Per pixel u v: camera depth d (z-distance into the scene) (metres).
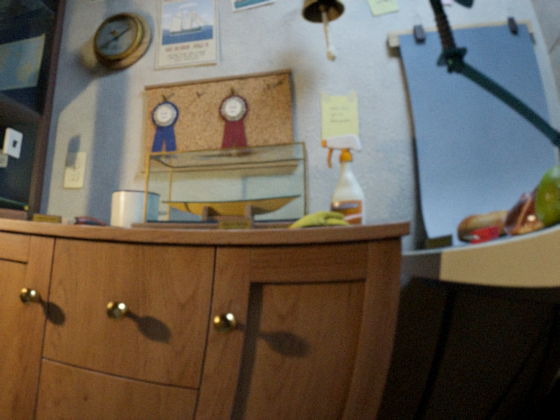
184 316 0.570
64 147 1.349
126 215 0.951
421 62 0.790
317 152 0.920
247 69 1.099
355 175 0.845
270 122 1.005
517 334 0.382
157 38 1.293
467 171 0.641
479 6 0.716
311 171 0.914
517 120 0.567
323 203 0.871
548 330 0.274
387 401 0.574
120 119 1.272
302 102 0.982
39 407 0.629
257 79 1.062
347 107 0.906
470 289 0.335
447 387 0.478
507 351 0.384
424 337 0.590
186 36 1.238
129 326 0.610
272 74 1.039
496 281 0.203
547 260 0.112
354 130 0.875
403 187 0.761
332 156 0.894
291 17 1.068
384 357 0.377
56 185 1.316
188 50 1.217
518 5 0.618
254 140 1.014
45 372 0.652
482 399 0.367
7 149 1.180
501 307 0.464
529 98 0.548
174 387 0.531
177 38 1.254
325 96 0.948
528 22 0.574
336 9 0.902
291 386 0.444
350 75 0.924
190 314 0.567
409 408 0.523
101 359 0.611
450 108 0.712
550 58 0.509
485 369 0.415
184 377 0.530
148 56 1.293
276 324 0.497
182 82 1.181
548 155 0.468
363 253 0.457
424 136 0.740
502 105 0.609
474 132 0.653
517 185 0.523
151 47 1.297
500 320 0.450
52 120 1.413
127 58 1.306
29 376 0.664
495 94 0.427
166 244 0.630
